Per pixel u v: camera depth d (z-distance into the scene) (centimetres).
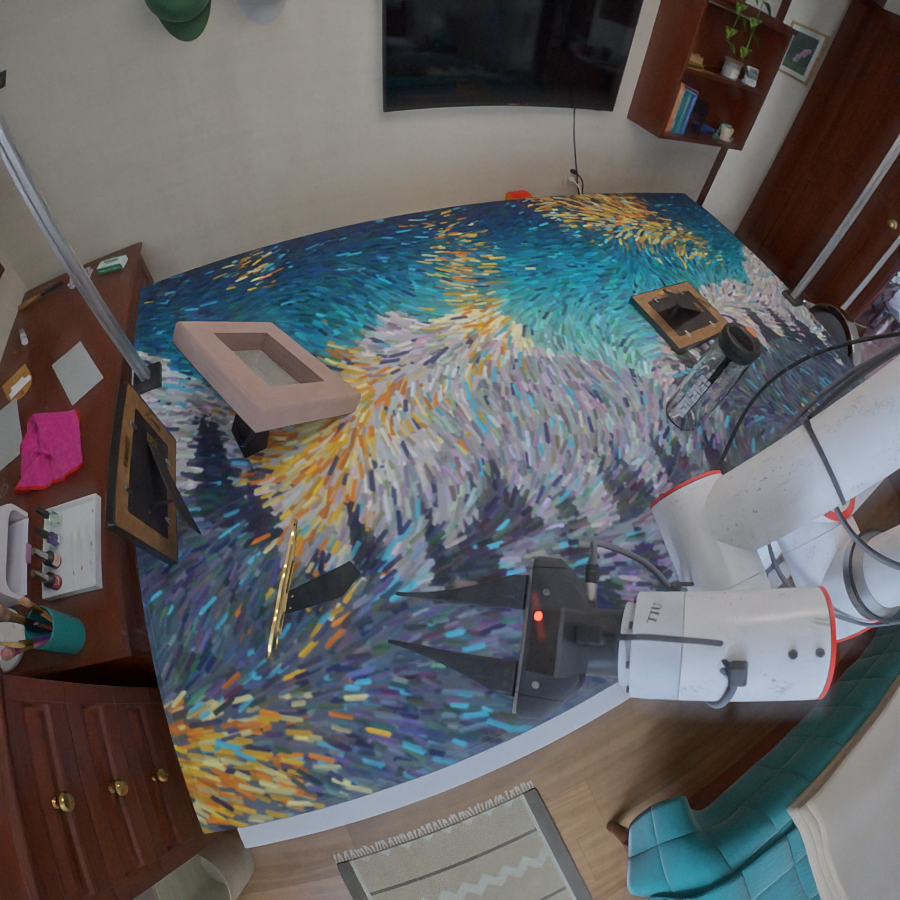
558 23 101.4
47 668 55.7
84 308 102.0
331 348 77.2
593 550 32.6
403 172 144.3
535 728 48.6
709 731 119.8
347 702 48.9
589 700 50.5
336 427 68.9
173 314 80.6
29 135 72.7
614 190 183.7
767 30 104.9
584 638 23.7
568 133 149.2
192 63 82.6
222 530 59.0
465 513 63.0
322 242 93.8
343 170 134.8
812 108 163.1
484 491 65.0
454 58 106.0
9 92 59.8
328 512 61.8
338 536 60.1
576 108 133.8
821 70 144.3
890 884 43.9
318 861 95.1
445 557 59.6
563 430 71.2
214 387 55.8
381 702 49.2
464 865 97.3
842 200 173.4
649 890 65.1
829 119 155.2
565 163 162.5
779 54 107.1
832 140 160.7
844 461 24.4
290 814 40.5
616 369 79.0
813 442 26.7
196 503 60.7
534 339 81.2
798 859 55.1
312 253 91.5
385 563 58.6
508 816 106.4
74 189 94.2
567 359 79.3
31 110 67.6
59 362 91.2
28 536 67.7
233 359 57.6
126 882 37.4
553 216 105.7
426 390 73.6
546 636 23.7
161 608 52.2
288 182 130.4
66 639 54.6
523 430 70.7
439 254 93.0
